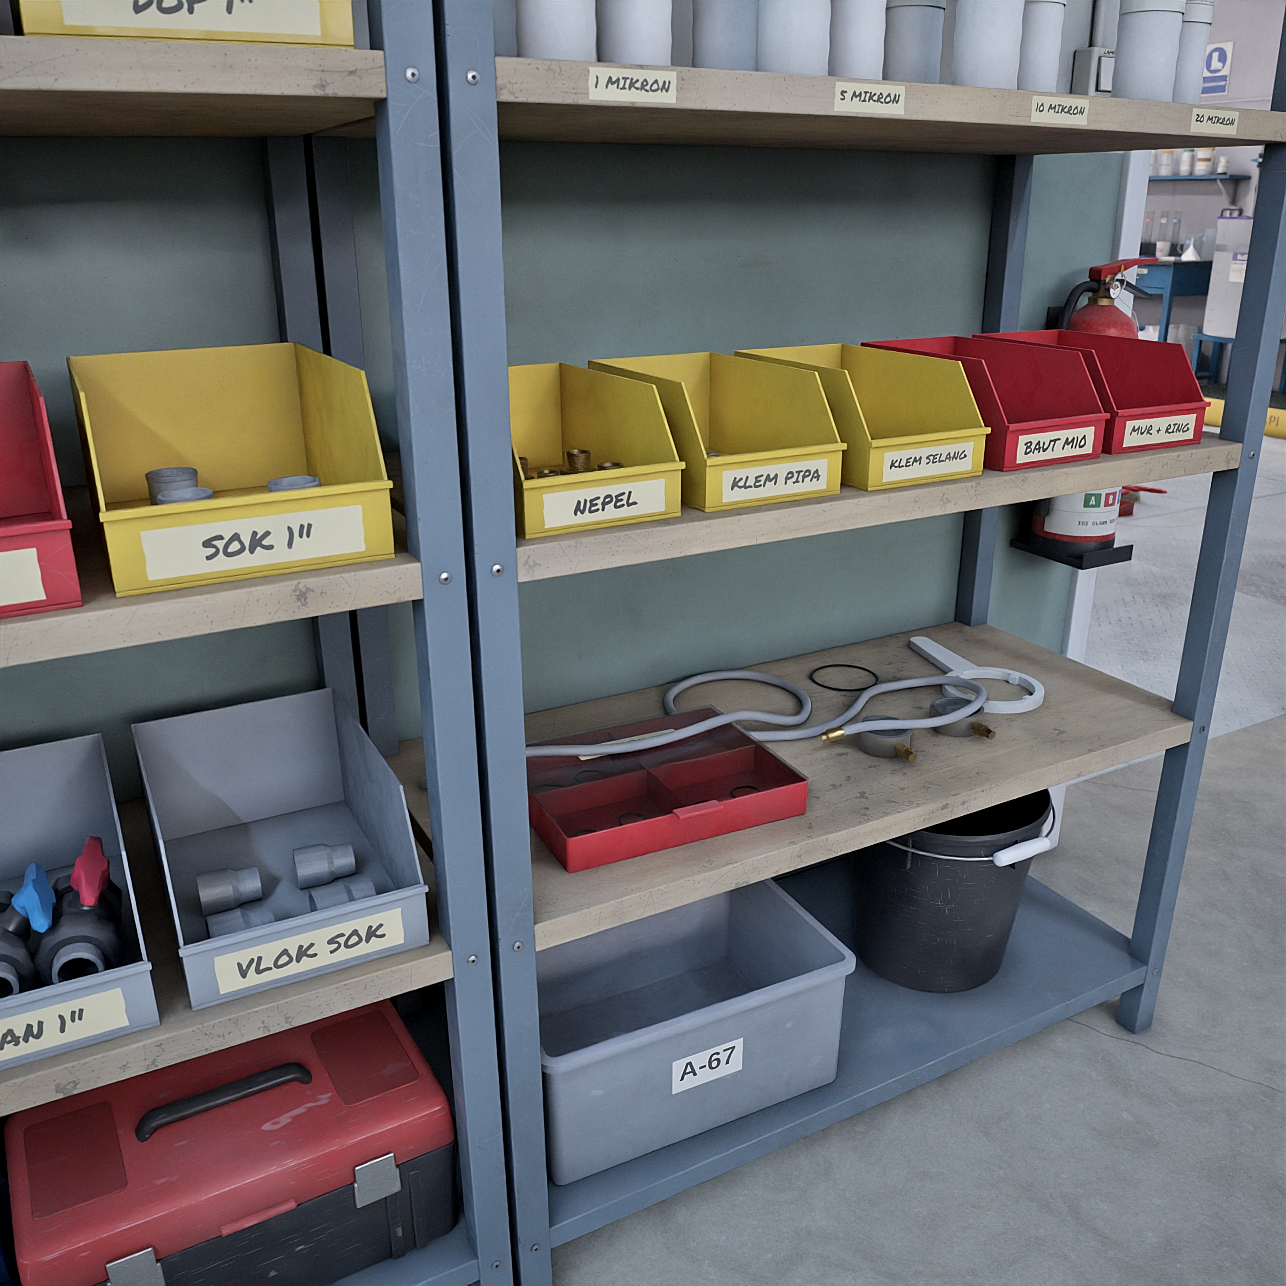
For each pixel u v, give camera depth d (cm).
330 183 114.7
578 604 148.6
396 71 76.5
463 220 81.9
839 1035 136.7
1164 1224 132.6
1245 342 130.7
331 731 123.6
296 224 114.4
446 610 90.9
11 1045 86.6
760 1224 133.6
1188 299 698.6
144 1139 106.5
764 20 95.7
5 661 76.6
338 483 102.2
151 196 110.7
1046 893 177.2
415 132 78.4
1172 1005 169.9
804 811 124.2
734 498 103.6
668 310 141.5
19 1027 86.5
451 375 85.1
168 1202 100.1
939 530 175.1
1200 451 129.9
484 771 98.3
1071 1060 159.2
